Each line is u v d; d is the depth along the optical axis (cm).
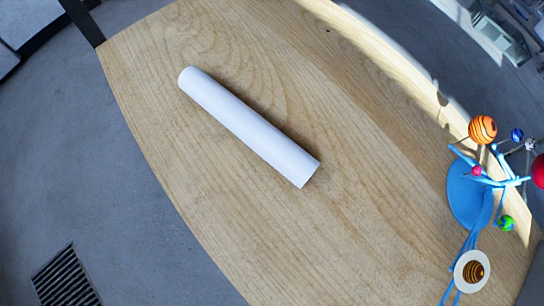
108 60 44.3
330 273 31.0
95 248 52.4
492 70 100.3
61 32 87.7
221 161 36.9
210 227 32.7
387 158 39.2
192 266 54.2
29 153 60.8
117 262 51.9
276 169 34.5
